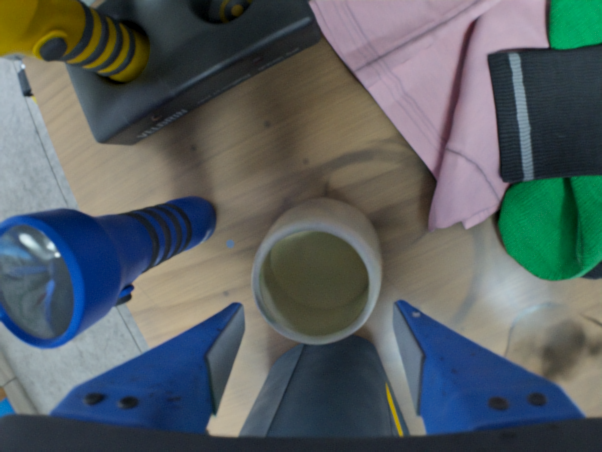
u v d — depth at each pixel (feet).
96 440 0.207
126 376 0.312
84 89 0.743
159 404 0.277
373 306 0.613
